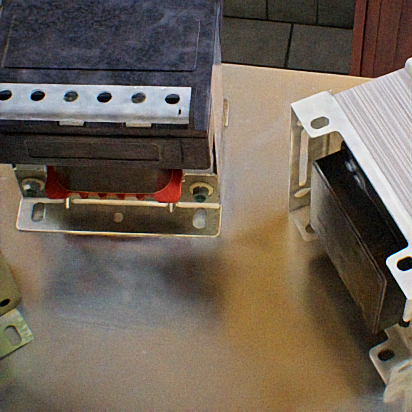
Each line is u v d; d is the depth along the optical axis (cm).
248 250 50.0
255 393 45.9
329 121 43.8
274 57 215.9
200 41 45.4
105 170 47.3
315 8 216.3
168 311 48.2
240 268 49.5
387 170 42.6
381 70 191.1
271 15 220.0
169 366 46.7
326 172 44.4
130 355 47.0
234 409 45.5
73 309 48.3
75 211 51.2
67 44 45.3
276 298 48.6
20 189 50.9
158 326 47.8
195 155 44.2
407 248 40.3
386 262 40.0
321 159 44.8
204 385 46.1
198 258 49.8
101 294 48.7
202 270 49.4
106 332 47.6
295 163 47.9
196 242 50.3
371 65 190.4
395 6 177.1
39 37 45.5
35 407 45.5
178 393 45.9
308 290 48.8
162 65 44.6
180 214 51.0
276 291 48.8
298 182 49.3
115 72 44.5
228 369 46.6
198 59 44.9
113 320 48.0
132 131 43.0
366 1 192.2
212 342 47.3
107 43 45.3
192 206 51.3
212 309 48.3
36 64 44.7
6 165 52.9
